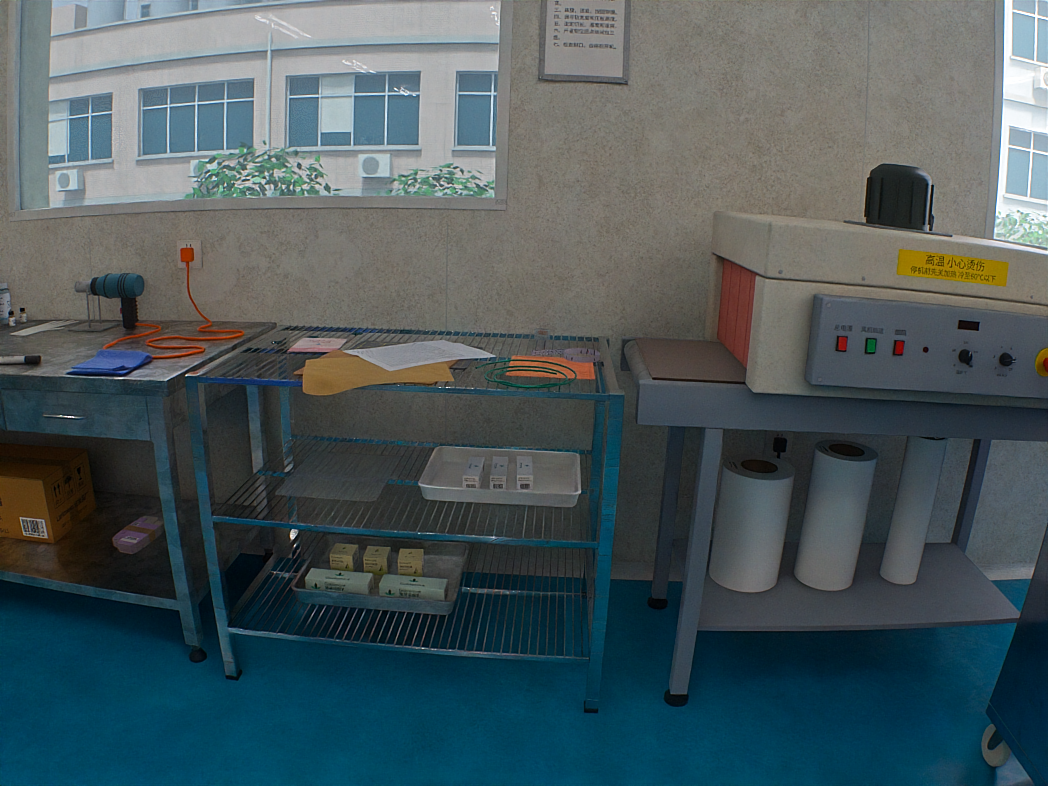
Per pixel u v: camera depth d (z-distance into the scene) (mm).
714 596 1758
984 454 1924
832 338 1335
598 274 2043
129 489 2307
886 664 1802
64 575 1728
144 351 1724
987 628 1933
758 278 1405
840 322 1326
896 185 1514
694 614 1606
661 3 1825
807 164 1925
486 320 2094
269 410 2201
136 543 1886
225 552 1936
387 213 2022
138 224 2056
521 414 2166
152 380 1482
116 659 1693
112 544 1918
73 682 1576
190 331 1965
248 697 1623
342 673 1748
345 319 2112
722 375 1539
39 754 1320
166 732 1466
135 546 1884
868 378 1353
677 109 1905
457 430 2189
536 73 1897
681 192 1968
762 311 1379
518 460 1834
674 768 1468
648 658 1861
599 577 1545
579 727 1598
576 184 1977
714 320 1866
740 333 1616
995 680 1689
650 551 2270
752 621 1649
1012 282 1330
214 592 1609
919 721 1566
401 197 2002
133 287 1938
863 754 1475
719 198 1967
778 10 1809
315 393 1414
